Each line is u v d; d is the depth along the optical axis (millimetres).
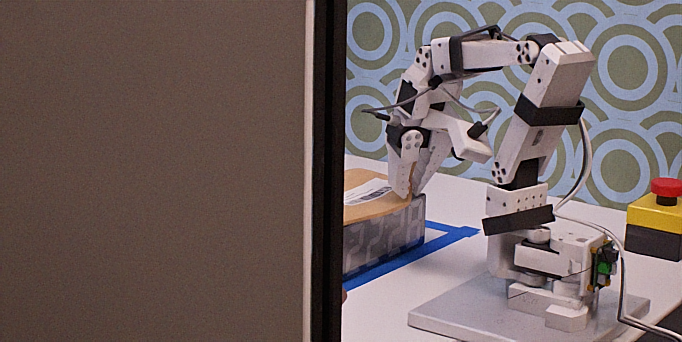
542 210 1099
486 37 1149
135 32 702
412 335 1090
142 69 704
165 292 731
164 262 726
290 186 651
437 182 1586
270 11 635
